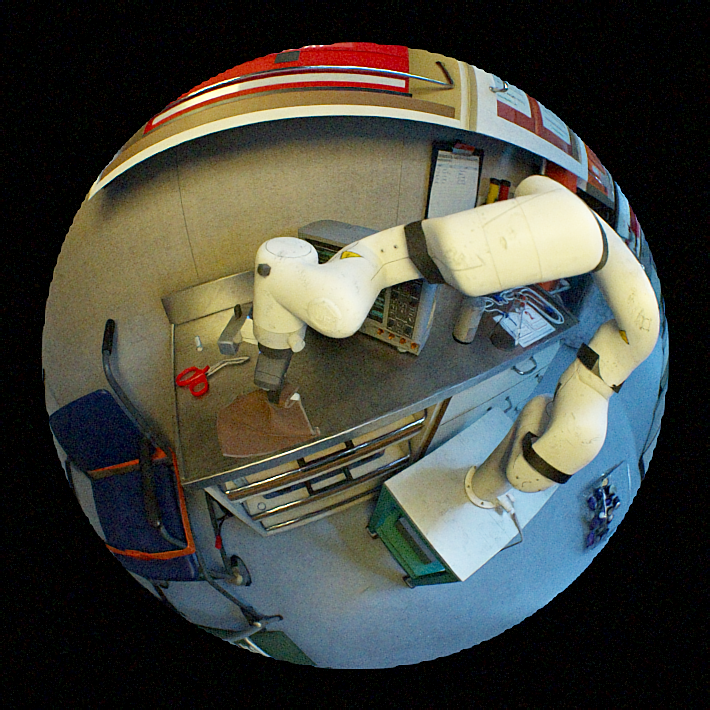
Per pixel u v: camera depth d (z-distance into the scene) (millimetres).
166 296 683
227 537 1036
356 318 307
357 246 366
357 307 303
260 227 710
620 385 270
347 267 319
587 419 269
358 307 304
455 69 267
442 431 871
